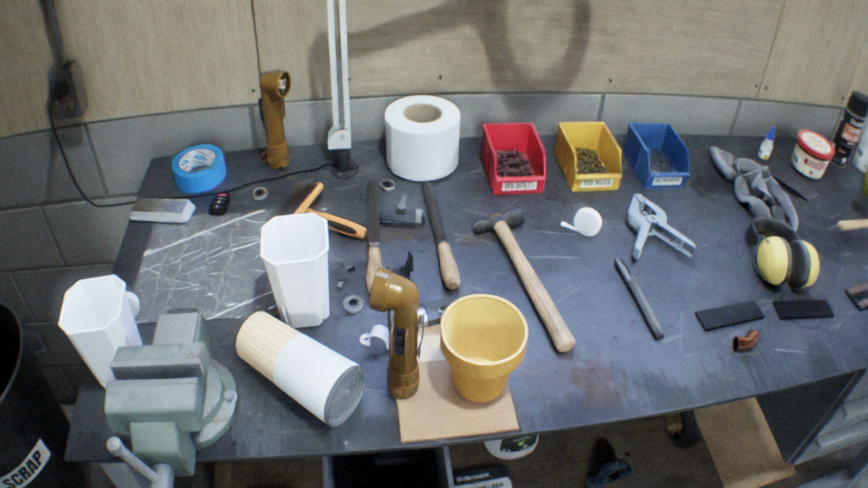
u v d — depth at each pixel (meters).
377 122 1.305
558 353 0.932
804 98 1.399
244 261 1.039
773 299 1.033
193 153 1.213
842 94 1.401
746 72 1.331
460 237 1.111
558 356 0.928
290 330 0.846
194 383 0.678
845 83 1.377
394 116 1.190
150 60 1.117
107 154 1.238
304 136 1.300
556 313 0.957
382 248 1.081
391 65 1.220
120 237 1.395
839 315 1.009
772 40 1.275
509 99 1.312
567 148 1.233
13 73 1.053
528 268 1.028
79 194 1.291
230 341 0.917
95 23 1.036
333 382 0.772
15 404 1.201
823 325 0.990
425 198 1.177
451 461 1.559
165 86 1.162
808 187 1.306
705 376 0.907
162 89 1.165
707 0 1.195
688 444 1.578
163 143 1.249
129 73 1.125
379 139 1.335
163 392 0.668
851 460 1.540
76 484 1.507
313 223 0.918
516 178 1.180
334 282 1.018
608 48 1.255
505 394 0.870
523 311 0.991
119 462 0.757
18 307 1.487
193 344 0.725
